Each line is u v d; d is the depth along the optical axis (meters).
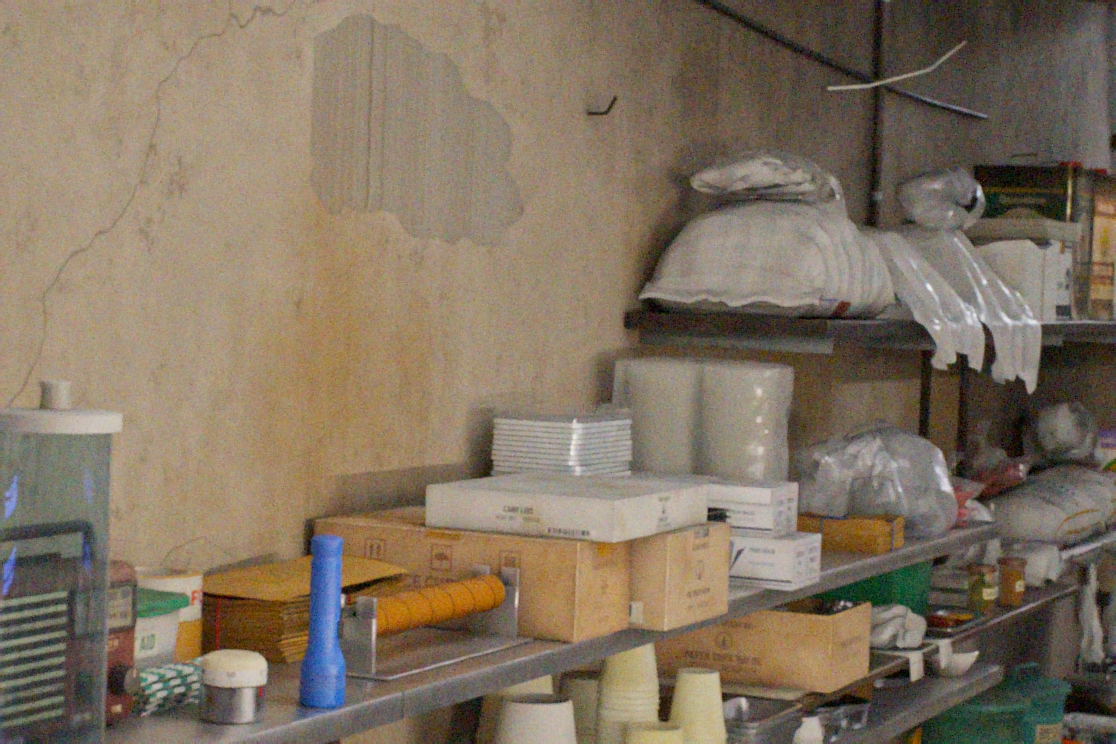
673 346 3.967
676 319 3.738
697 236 3.790
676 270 3.786
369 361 3.064
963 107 5.424
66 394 1.796
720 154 4.111
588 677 3.411
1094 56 6.536
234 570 2.744
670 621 2.914
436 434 3.237
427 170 3.171
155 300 2.634
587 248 3.643
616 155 3.721
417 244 3.162
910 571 4.417
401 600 2.567
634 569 2.919
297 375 2.909
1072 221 5.201
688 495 2.993
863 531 3.856
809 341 3.714
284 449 2.890
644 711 3.209
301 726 2.247
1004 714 5.133
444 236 3.225
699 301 3.760
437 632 2.828
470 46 3.268
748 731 3.402
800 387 4.537
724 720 3.416
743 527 3.377
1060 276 5.043
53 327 2.474
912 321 4.027
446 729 3.307
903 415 5.133
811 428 4.605
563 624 2.785
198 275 2.707
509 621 2.786
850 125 4.721
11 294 2.410
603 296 3.704
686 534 2.945
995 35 5.633
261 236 2.821
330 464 2.990
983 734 5.128
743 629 3.689
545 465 3.235
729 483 3.418
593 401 3.691
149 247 2.619
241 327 2.792
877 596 4.403
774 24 4.314
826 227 3.795
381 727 3.141
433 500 2.883
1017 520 5.336
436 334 3.222
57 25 2.454
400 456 3.150
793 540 3.345
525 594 2.806
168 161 2.643
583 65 3.597
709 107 4.055
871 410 4.933
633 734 3.120
